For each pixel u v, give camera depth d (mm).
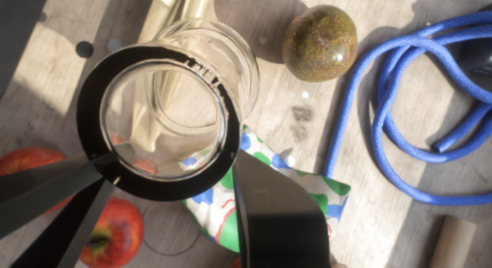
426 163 365
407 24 357
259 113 334
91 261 258
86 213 116
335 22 259
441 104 366
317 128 344
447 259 345
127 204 285
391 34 354
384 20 352
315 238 70
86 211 116
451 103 368
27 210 86
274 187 88
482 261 379
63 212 116
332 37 257
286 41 279
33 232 304
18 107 299
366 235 356
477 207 377
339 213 296
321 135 345
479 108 363
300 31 265
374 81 352
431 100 364
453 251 344
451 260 344
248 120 332
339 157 349
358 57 349
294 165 341
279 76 336
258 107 334
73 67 305
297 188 87
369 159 354
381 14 352
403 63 344
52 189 95
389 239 361
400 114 358
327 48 258
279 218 71
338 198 300
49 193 94
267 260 70
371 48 343
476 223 377
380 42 352
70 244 106
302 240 69
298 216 72
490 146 377
